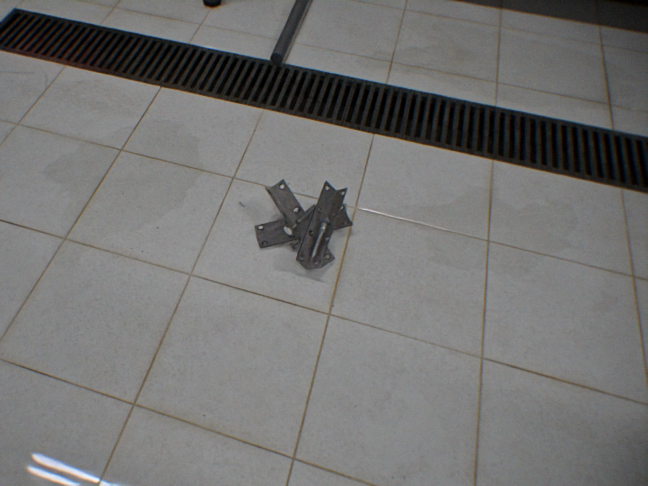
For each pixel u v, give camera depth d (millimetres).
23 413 657
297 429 649
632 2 1222
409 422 656
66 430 646
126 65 1069
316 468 623
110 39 1126
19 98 1006
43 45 1116
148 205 855
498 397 675
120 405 665
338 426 652
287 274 781
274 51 1052
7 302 749
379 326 733
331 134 957
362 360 703
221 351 709
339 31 1145
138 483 612
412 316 742
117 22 1157
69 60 1095
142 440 640
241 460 628
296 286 769
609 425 656
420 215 848
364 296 760
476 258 800
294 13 1120
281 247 809
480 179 895
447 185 887
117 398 671
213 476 617
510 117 998
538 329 732
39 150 926
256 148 933
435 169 908
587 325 736
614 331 731
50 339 716
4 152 922
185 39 1123
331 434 646
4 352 705
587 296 764
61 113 983
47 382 681
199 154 923
